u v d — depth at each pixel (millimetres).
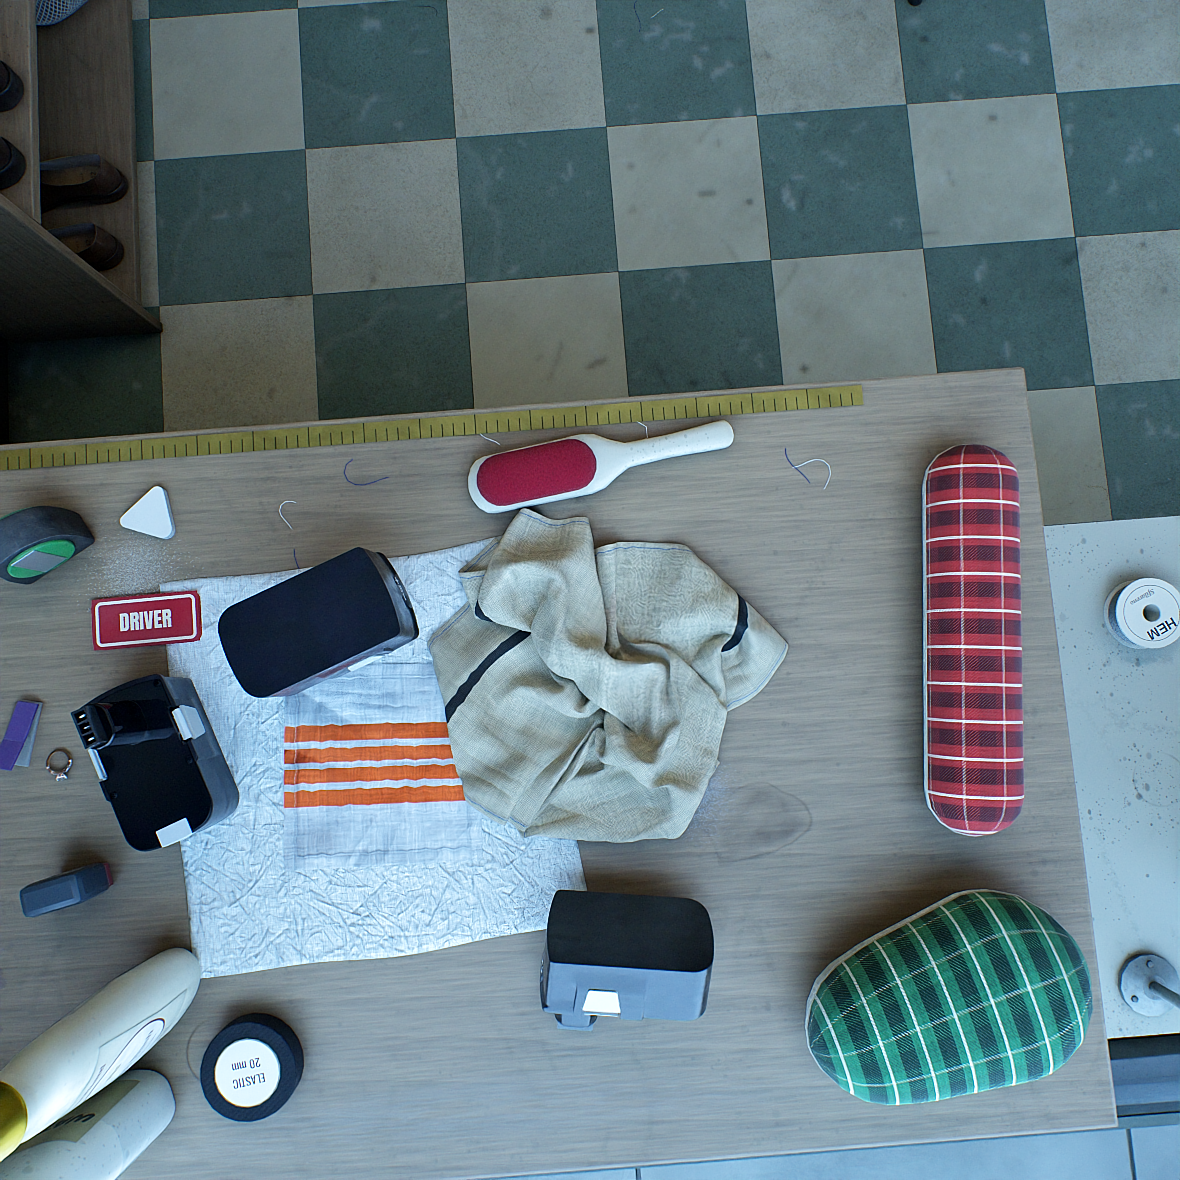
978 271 1725
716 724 749
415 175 1745
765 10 1774
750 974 738
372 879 745
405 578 768
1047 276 1724
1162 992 840
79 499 775
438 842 747
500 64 1765
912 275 1725
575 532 760
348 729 755
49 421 1702
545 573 728
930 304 1719
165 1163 726
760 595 767
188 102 1759
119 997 632
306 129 1754
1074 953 670
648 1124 728
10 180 1313
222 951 740
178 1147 727
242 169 1747
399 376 1709
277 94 1760
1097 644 902
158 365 1711
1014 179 1742
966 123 1752
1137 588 885
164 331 1717
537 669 759
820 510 773
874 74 1762
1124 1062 957
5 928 743
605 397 1704
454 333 1716
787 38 1769
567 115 1755
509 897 744
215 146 1751
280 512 774
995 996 654
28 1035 735
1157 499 1684
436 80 1762
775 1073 731
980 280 1723
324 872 746
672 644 759
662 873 746
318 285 1725
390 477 776
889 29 1770
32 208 1322
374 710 757
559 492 754
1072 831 748
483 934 741
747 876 745
